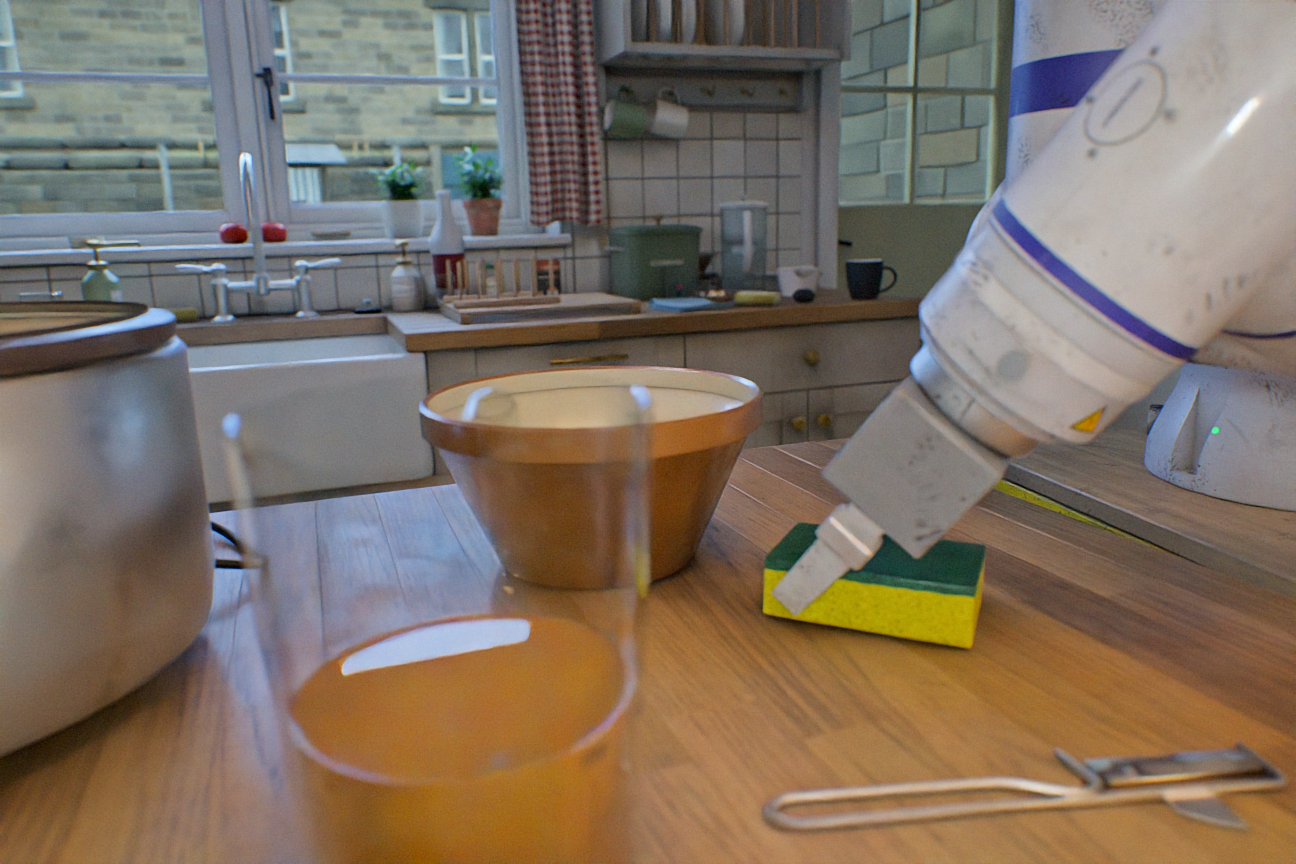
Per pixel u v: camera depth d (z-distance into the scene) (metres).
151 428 0.384
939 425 0.389
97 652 0.359
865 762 0.344
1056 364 0.359
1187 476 0.680
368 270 2.330
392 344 2.177
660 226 2.292
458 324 1.920
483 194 2.440
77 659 0.352
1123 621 0.455
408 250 2.340
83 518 0.350
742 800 0.324
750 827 0.309
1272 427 0.636
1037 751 0.348
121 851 0.306
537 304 2.024
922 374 0.410
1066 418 0.372
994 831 0.304
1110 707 0.377
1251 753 0.337
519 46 2.285
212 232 2.367
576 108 2.388
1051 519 0.607
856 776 0.335
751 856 0.295
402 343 1.862
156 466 0.387
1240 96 0.307
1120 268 0.337
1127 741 0.352
